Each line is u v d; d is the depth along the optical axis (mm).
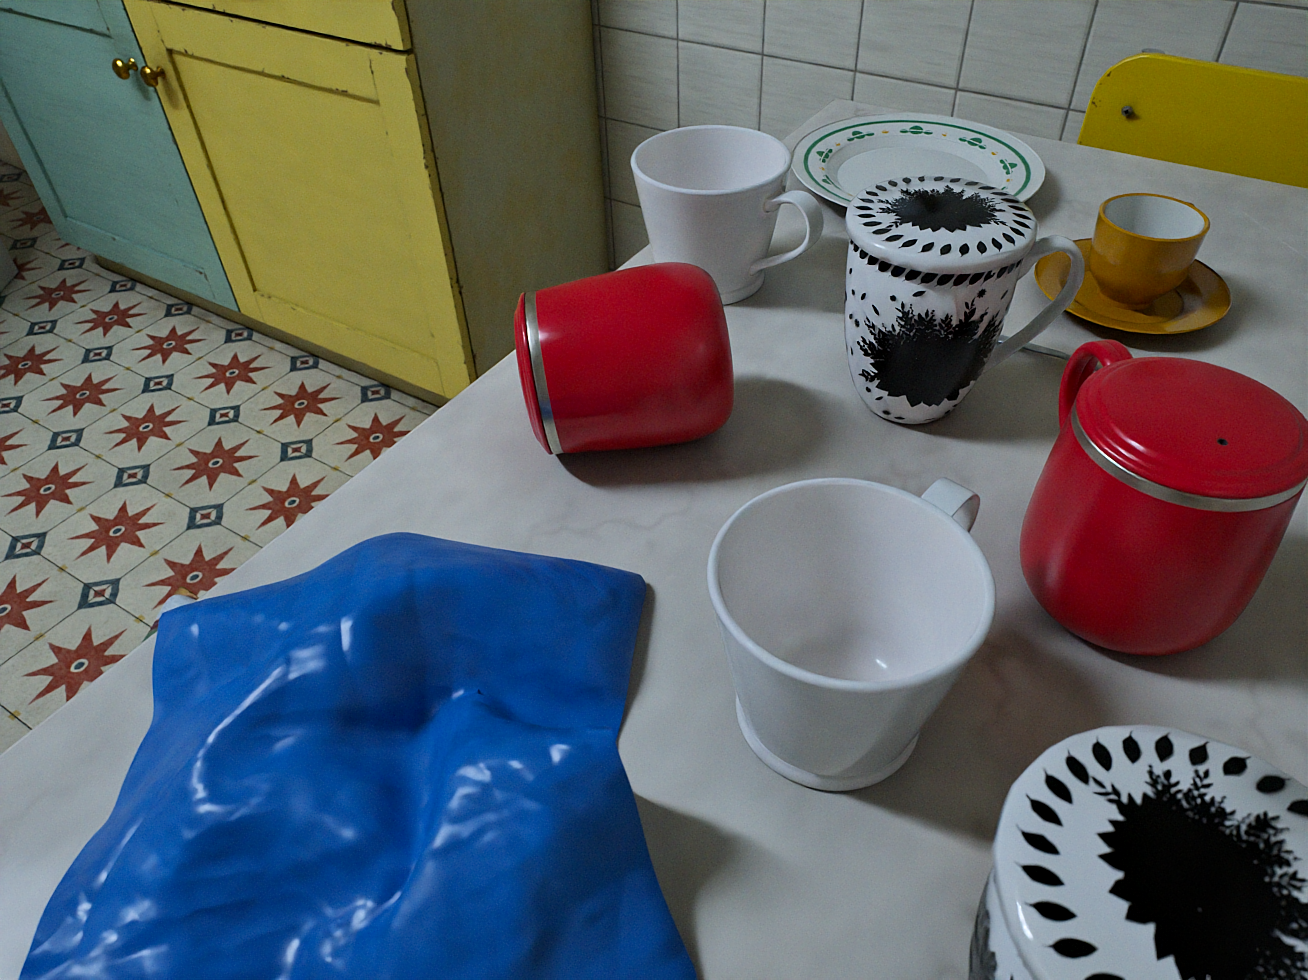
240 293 1858
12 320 2074
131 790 367
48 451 1737
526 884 302
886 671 391
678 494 489
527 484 498
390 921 301
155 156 1746
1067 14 1178
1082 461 367
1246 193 713
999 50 1245
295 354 1944
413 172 1377
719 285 609
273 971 317
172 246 1911
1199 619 373
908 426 524
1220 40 1109
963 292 448
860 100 1386
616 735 384
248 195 1656
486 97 1403
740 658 323
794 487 366
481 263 1525
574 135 1613
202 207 1747
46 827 363
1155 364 382
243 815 327
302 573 423
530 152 1531
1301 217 684
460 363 1594
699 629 424
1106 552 369
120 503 1628
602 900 311
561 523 476
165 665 404
